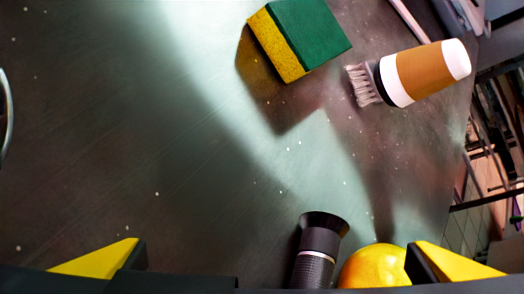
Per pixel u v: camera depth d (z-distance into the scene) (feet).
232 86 1.019
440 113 2.074
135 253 0.305
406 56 1.387
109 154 0.733
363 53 1.606
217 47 1.023
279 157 1.061
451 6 2.664
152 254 0.734
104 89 0.763
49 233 0.607
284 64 1.116
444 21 2.729
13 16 0.651
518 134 4.919
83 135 0.705
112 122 0.757
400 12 2.086
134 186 0.751
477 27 2.643
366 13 1.773
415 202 1.543
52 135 0.661
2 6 0.636
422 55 1.338
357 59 1.549
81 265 0.264
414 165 1.632
